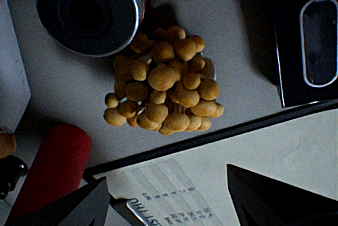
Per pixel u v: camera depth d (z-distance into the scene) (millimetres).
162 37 290
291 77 287
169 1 285
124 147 407
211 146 387
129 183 445
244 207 114
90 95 358
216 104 287
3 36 300
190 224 498
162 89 247
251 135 372
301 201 90
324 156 385
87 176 445
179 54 258
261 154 390
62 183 338
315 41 279
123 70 268
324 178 410
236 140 378
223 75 329
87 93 357
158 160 410
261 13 286
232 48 309
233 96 345
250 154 391
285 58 276
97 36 212
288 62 278
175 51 259
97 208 123
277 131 365
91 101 364
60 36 214
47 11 203
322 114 345
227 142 381
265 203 92
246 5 282
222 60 318
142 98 271
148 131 386
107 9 200
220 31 299
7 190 418
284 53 273
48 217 98
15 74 327
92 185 124
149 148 404
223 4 283
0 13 289
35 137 408
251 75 327
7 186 419
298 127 359
